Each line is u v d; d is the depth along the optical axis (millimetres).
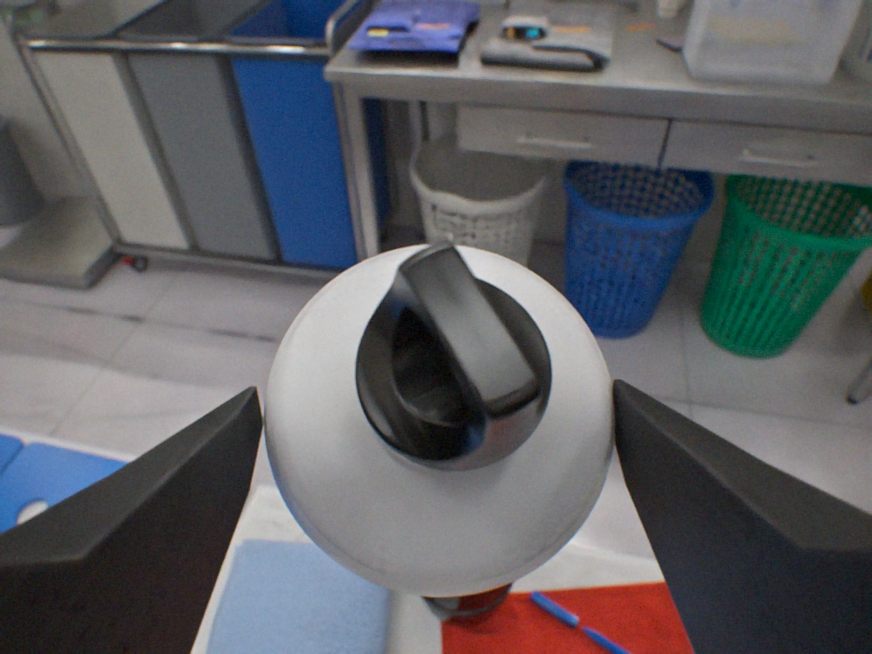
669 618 483
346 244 1884
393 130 2007
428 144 1772
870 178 1194
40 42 1585
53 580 66
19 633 62
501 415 68
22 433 651
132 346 1929
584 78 1183
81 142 1836
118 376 1837
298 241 1921
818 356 1775
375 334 90
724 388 1705
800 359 1770
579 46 1207
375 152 1930
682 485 95
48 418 1729
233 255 2254
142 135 1765
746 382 1717
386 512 107
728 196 1547
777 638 75
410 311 85
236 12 1822
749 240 1525
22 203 2435
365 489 107
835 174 1206
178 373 1836
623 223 1488
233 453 110
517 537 109
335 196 1756
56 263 2138
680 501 96
